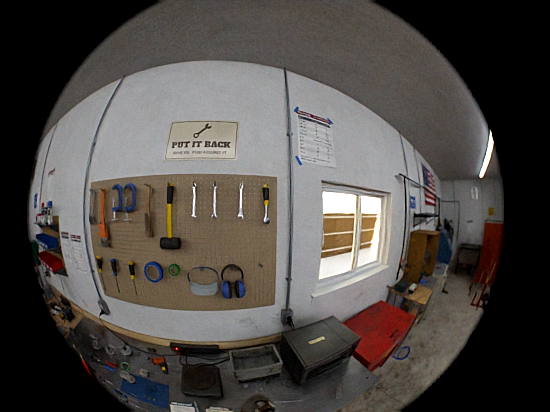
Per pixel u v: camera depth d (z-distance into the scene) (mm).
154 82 561
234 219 756
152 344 573
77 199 427
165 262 653
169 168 669
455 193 2011
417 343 682
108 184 525
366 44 342
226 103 735
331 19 229
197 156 709
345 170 991
